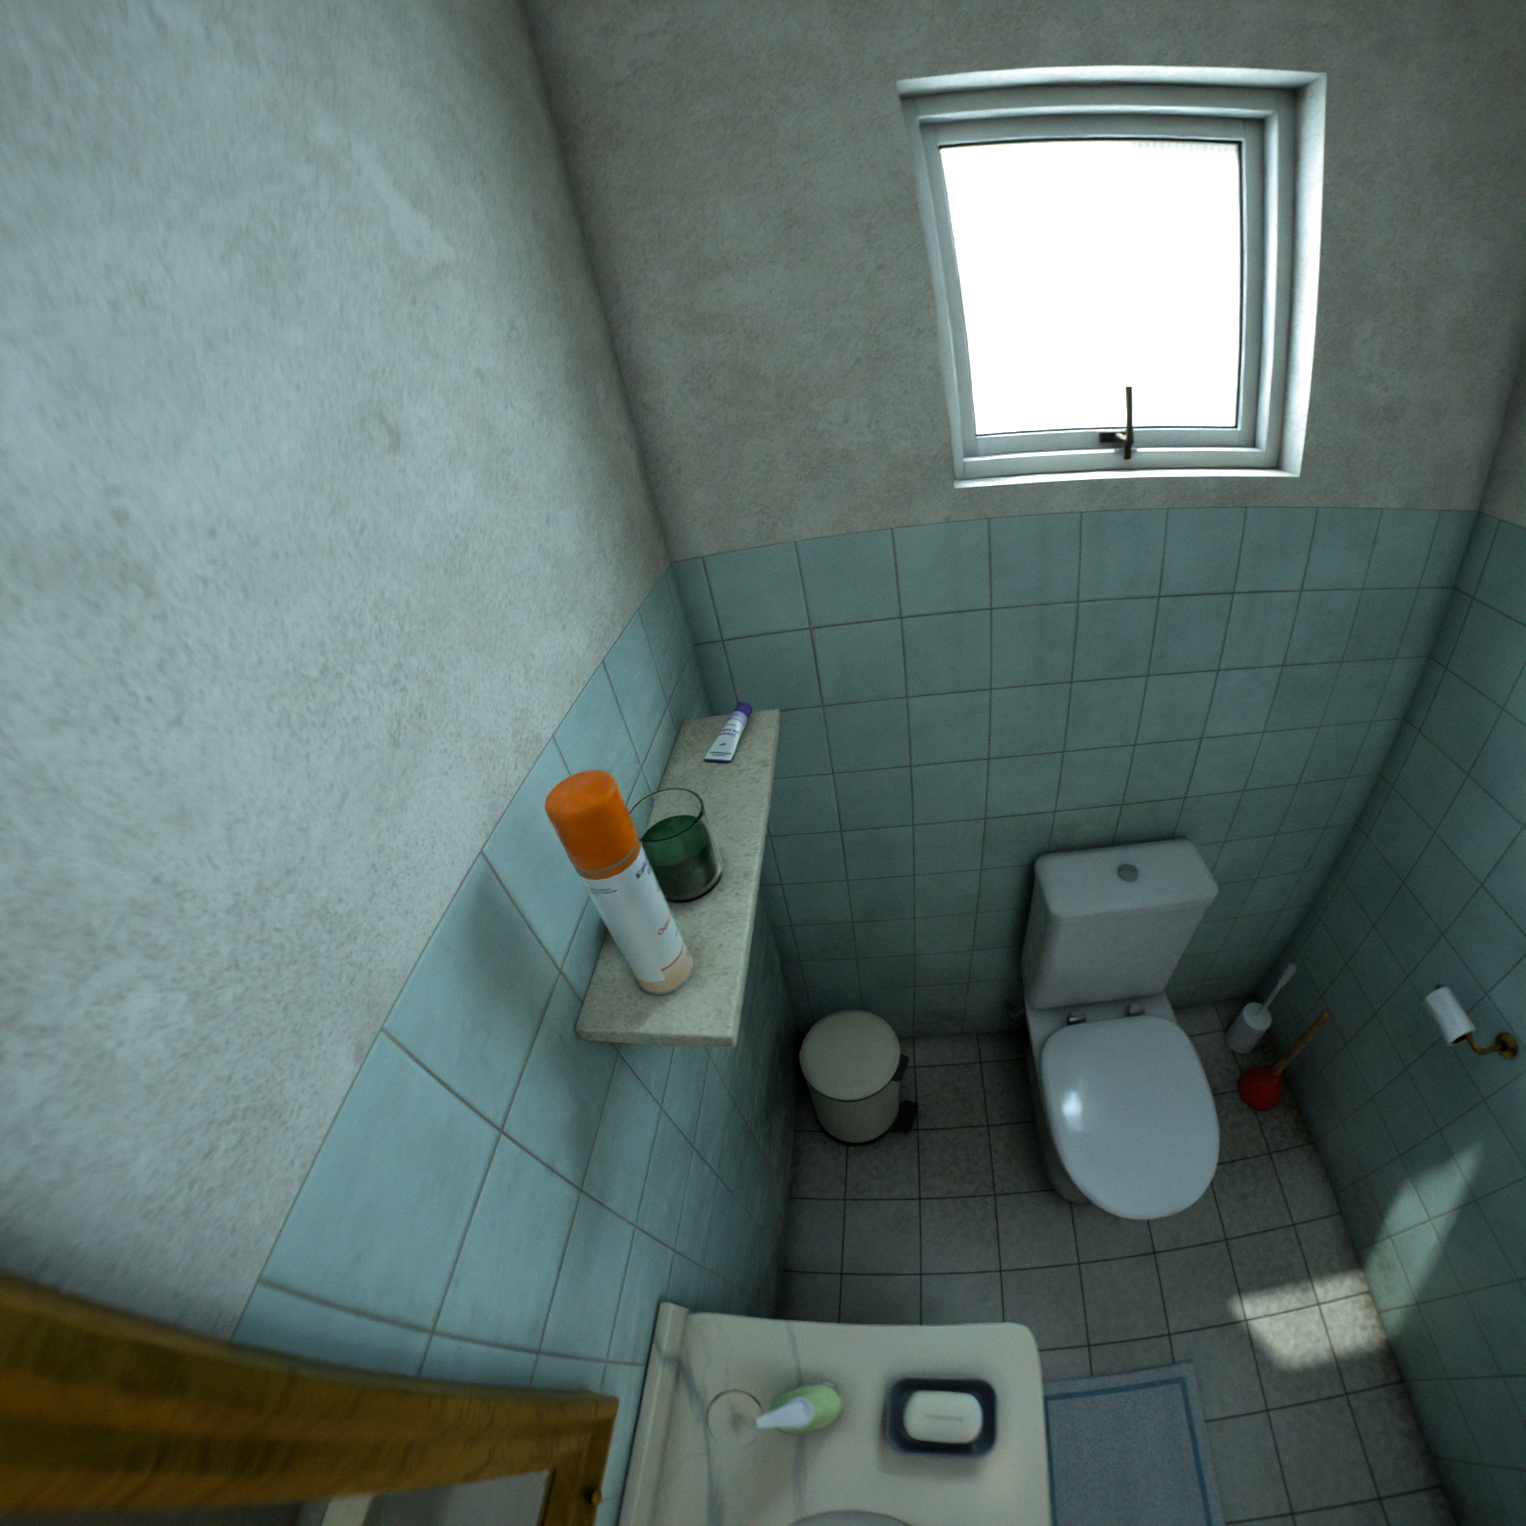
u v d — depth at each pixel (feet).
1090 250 2.023
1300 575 2.436
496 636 1.480
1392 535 2.148
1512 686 1.870
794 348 2.309
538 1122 1.398
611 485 2.291
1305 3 0.942
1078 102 1.527
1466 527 1.972
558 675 1.797
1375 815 3.088
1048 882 3.633
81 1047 0.451
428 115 1.024
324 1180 0.753
